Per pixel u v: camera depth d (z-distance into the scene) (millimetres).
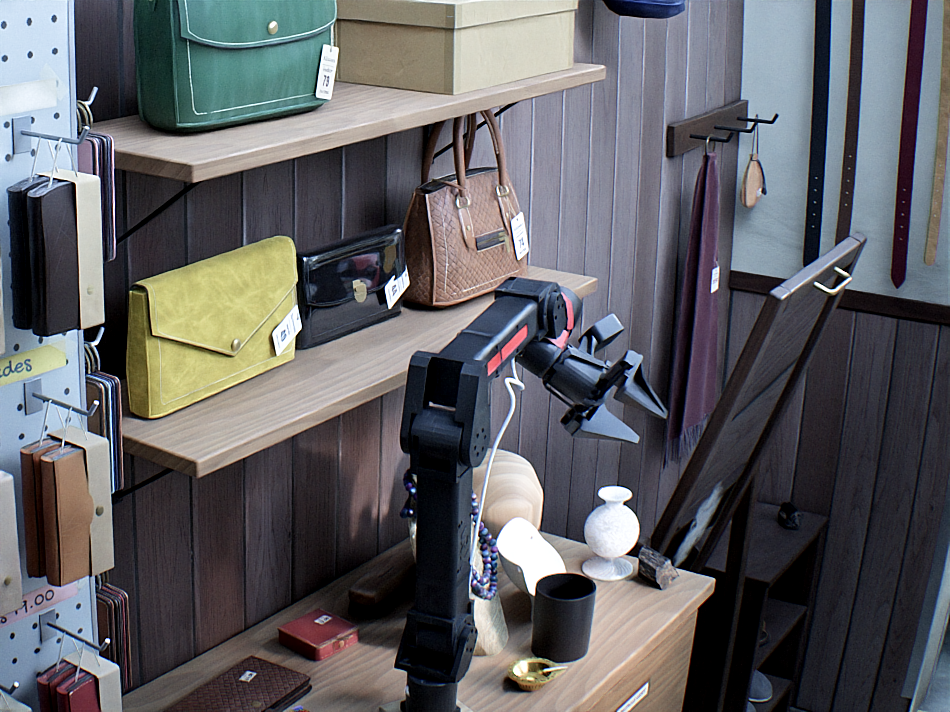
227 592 1867
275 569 1939
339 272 1795
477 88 1801
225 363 1631
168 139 1512
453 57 1757
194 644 1830
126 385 1658
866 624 2867
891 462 2814
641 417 2771
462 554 1617
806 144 2890
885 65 2753
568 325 1823
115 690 1174
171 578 1782
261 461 1891
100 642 1289
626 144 2583
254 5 1552
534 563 1967
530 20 1883
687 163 2797
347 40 1859
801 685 2983
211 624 1849
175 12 1497
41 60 1134
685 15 2727
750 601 2682
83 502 1127
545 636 1779
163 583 1771
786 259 2947
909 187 2700
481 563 1863
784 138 2923
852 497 2881
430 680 1633
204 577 1829
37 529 1130
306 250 1777
